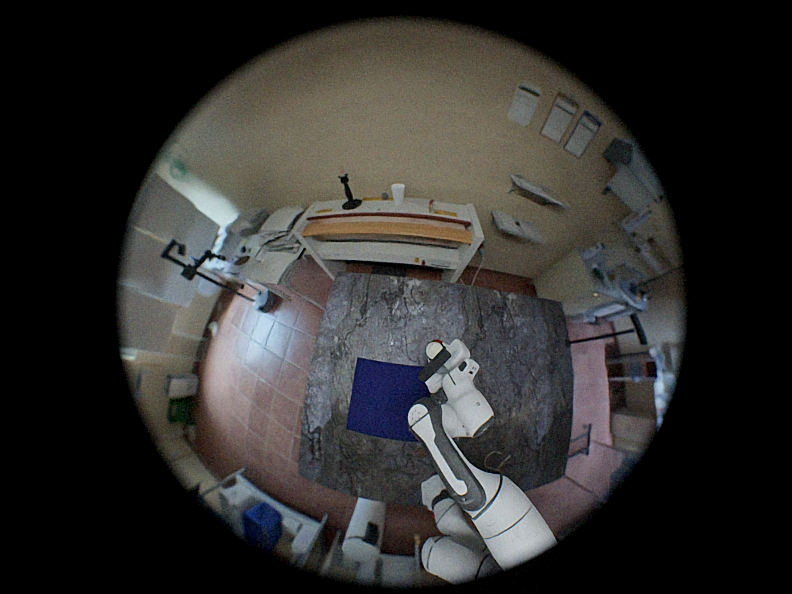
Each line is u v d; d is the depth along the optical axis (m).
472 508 0.087
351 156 0.669
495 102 0.275
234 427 0.890
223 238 0.958
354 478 0.394
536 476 0.313
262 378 1.222
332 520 0.550
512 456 0.400
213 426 0.806
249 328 1.472
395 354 0.647
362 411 0.541
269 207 1.001
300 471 0.379
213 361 1.224
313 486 0.745
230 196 0.750
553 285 1.227
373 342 0.670
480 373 0.596
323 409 0.537
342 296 0.767
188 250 0.602
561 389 0.505
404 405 0.554
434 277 1.715
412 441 0.483
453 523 0.168
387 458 0.448
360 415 0.533
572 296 0.955
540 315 0.696
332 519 0.558
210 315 1.461
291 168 0.685
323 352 0.648
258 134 0.378
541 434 0.421
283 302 1.624
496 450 0.429
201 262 0.626
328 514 0.580
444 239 0.801
